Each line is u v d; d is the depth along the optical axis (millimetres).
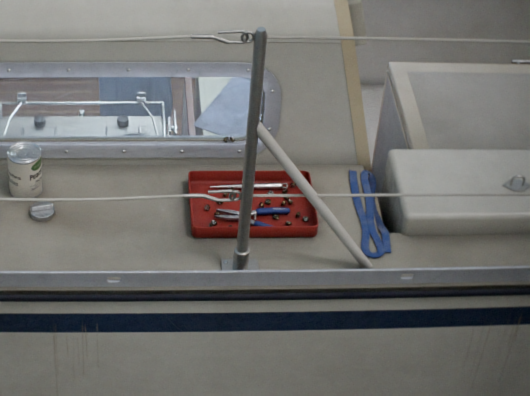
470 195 2733
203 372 2976
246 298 2816
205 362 2954
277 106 3023
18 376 2966
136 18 2909
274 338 2911
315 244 2917
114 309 2833
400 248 2913
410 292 2829
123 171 3086
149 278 2791
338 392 3042
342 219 2981
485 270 2815
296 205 3008
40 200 2701
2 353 2914
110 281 2796
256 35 2451
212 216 2973
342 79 2992
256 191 3041
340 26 2926
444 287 2828
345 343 2931
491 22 5040
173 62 2950
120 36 2912
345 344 2934
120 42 2918
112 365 2950
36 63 2936
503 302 2868
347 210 3004
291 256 2886
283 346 2929
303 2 2928
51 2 2903
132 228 2941
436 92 3756
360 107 3035
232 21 2918
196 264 2860
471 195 2734
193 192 3032
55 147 3064
